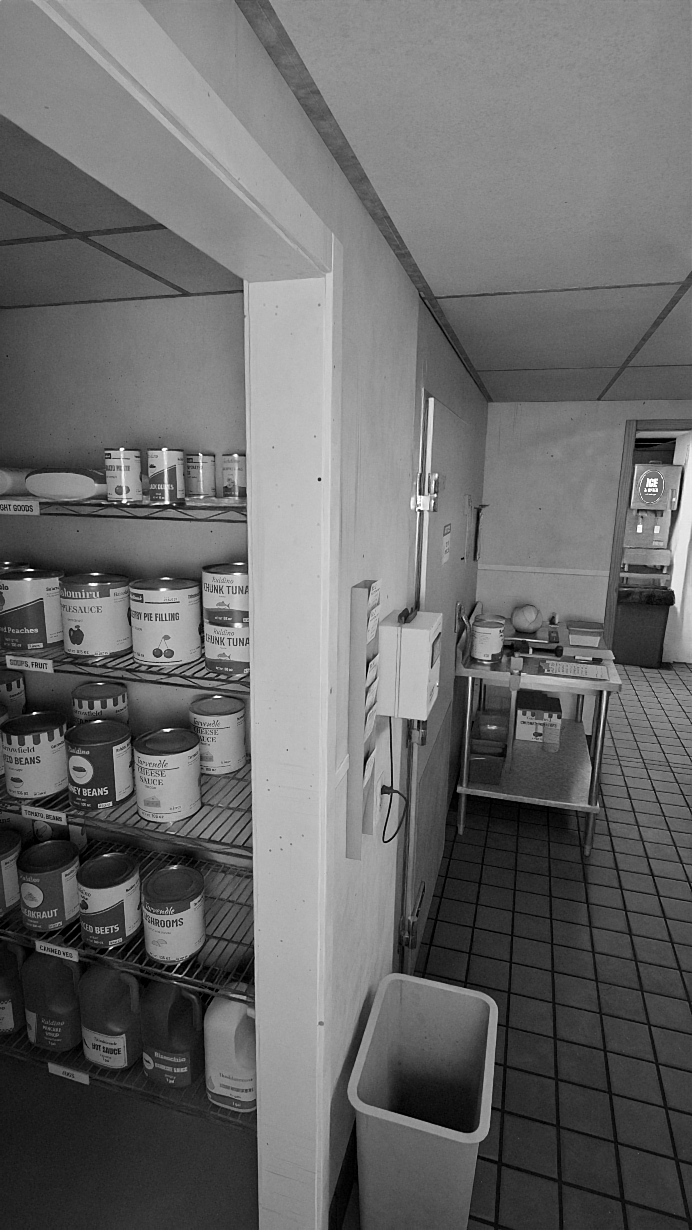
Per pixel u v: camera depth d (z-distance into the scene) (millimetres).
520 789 3203
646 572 6479
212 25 599
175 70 529
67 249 1357
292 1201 1352
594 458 3862
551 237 1239
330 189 941
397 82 762
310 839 1152
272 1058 1285
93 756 1542
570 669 3045
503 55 709
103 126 542
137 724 2036
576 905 2756
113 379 1810
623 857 3111
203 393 1742
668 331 2007
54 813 1572
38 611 1524
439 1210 1356
